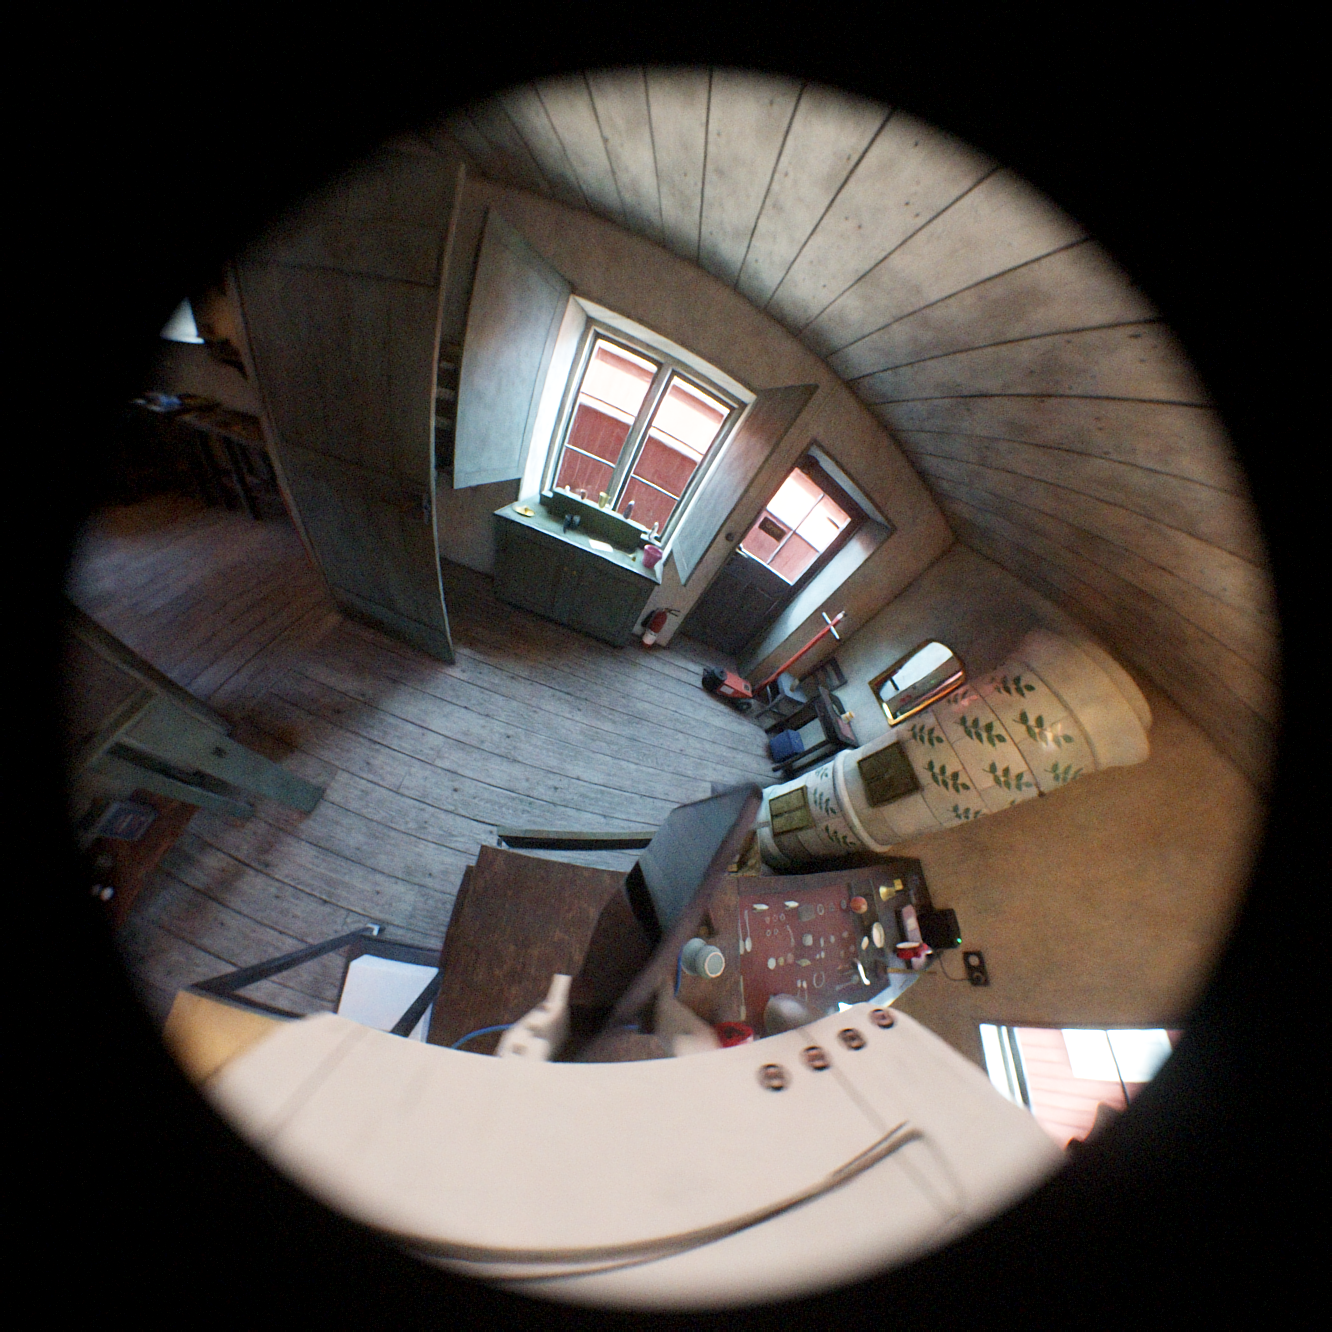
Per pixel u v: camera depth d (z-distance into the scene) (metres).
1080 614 0.661
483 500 1.533
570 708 1.717
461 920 0.340
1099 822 0.469
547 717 1.596
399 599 1.059
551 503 1.568
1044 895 0.561
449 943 0.323
